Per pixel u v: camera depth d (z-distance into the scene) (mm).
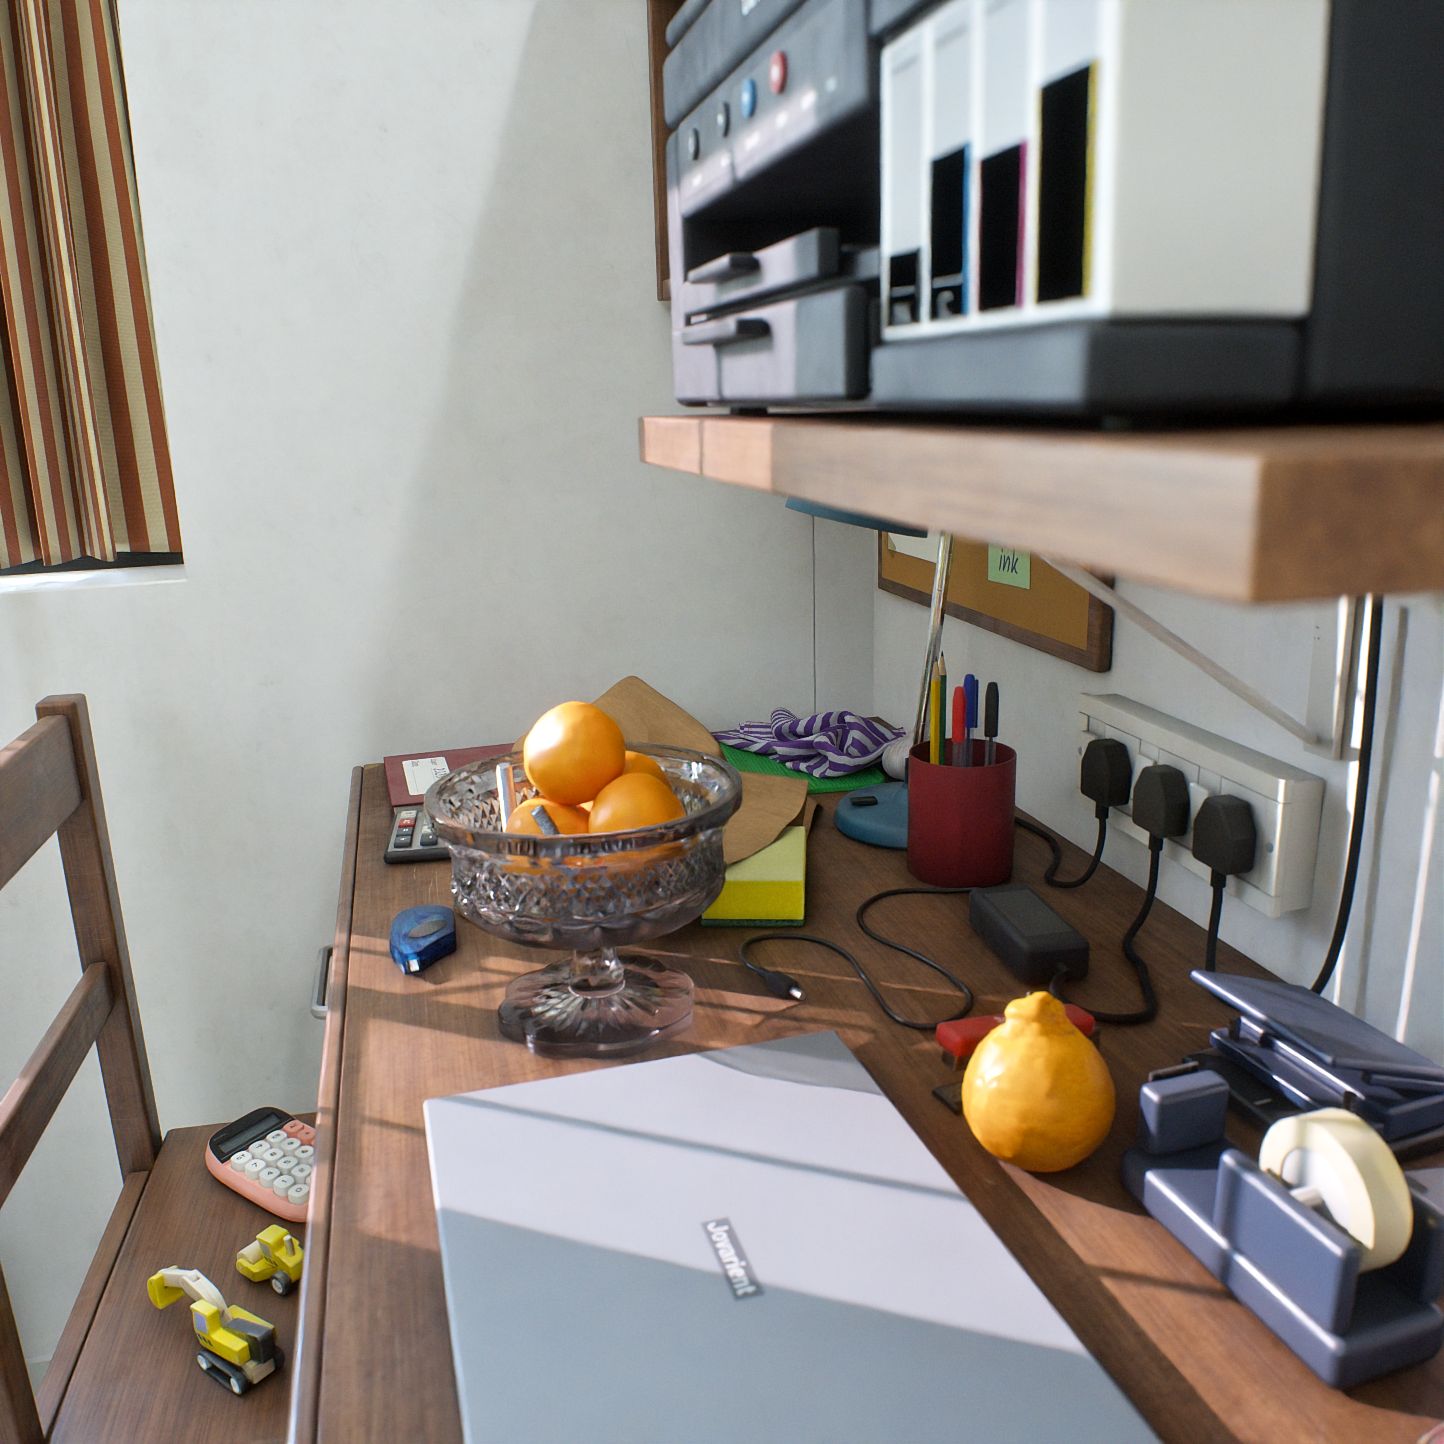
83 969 1078
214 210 1134
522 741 1003
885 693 1389
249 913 1305
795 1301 470
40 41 1076
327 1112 649
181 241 1133
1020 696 1077
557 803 707
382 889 948
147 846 1261
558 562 1297
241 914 1303
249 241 1148
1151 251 231
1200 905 846
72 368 1168
